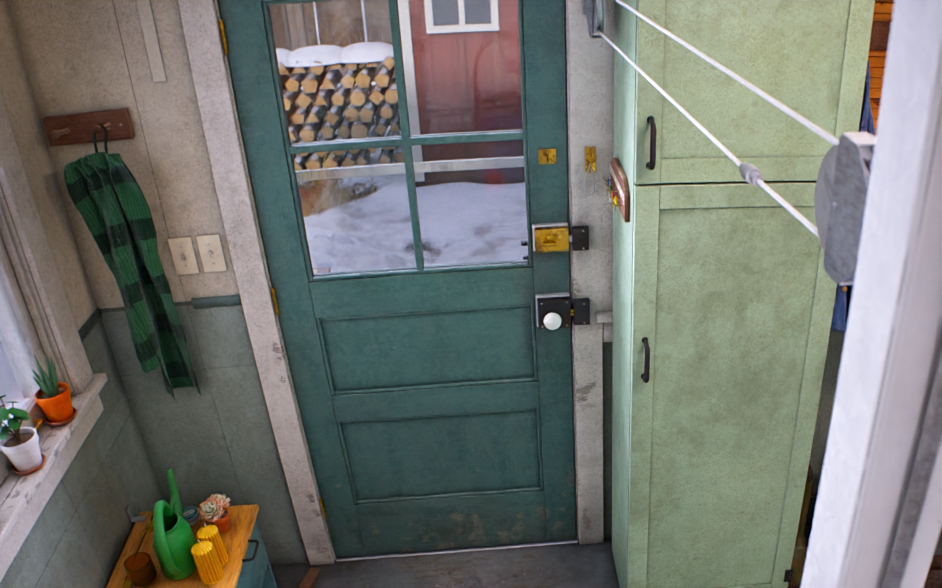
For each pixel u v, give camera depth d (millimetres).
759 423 2485
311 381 2680
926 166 607
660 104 1915
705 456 2526
